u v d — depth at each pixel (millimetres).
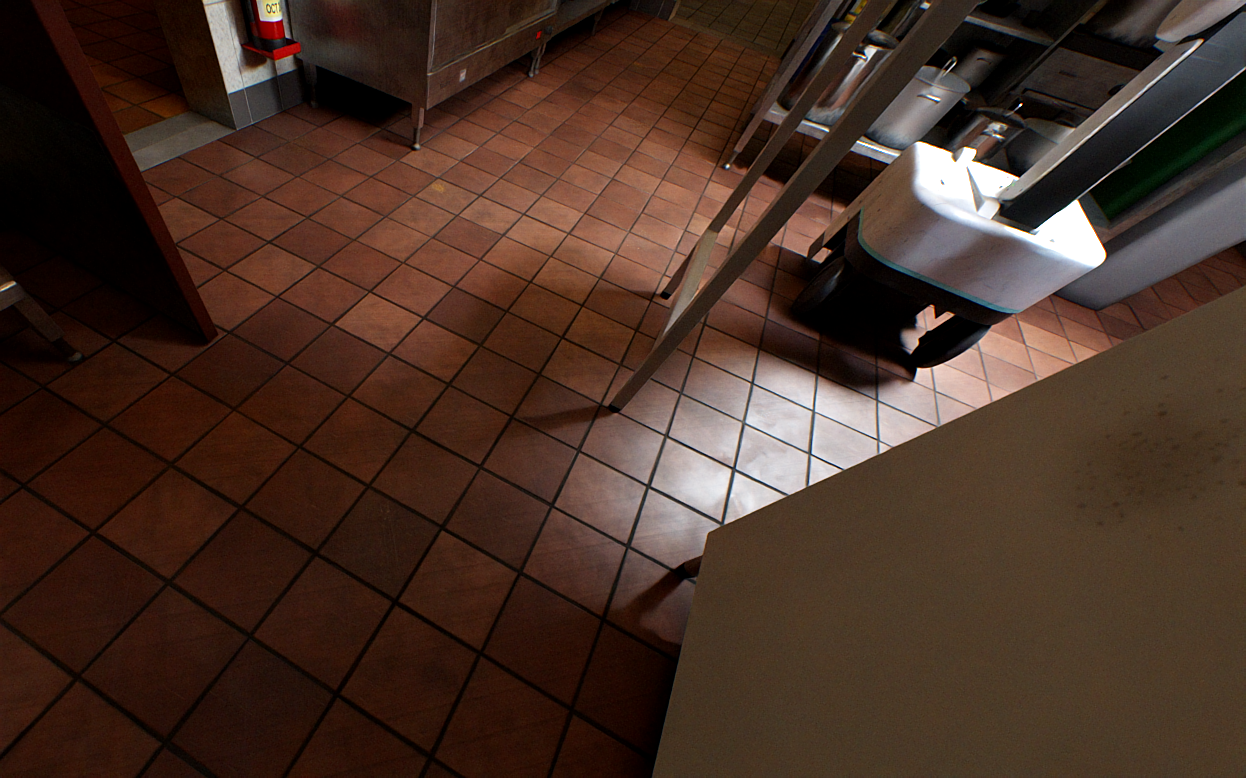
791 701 426
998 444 375
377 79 1445
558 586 797
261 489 817
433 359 1052
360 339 1056
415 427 941
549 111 1940
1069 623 274
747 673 498
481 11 1440
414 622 730
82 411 854
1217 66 760
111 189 690
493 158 1633
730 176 1839
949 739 298
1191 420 272
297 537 778
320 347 1023
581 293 1268
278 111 1591
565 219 1473
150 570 718
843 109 1610
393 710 659
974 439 398
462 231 1353
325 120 1612
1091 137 864
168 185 1274
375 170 1474
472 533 829
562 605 779
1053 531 307
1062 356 1444
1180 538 250
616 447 985
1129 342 326
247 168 1376
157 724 612
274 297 1090
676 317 899
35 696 610
